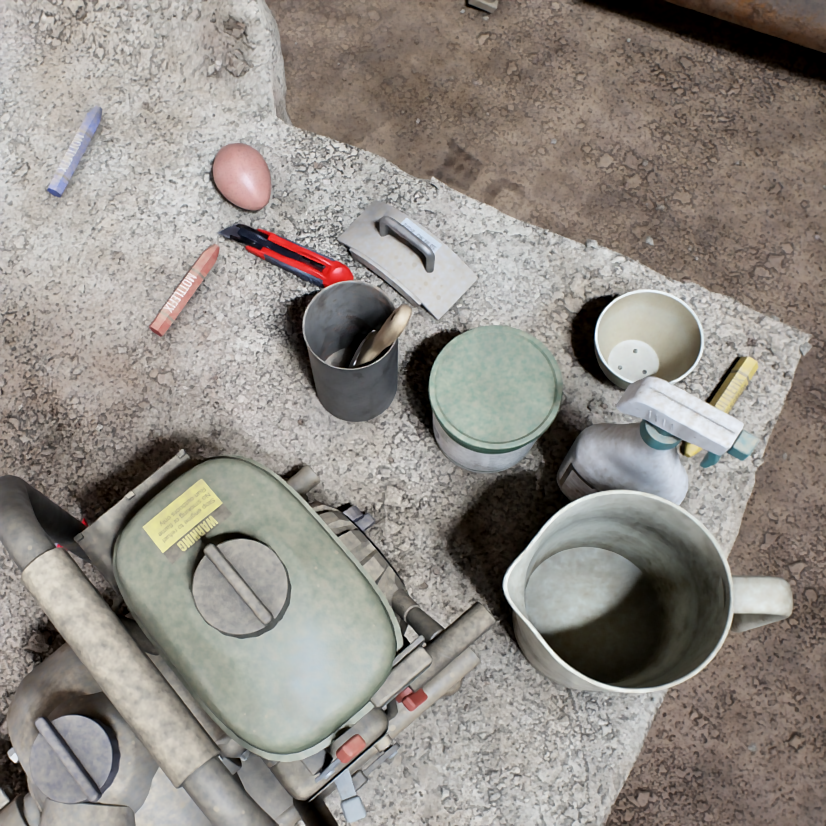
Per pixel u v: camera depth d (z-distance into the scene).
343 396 0.966
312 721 0.638
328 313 0.962
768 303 2.007
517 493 1.002
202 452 1.049
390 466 1.023
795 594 1.855
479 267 1.069
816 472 1.909
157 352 1.084
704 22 2.187
